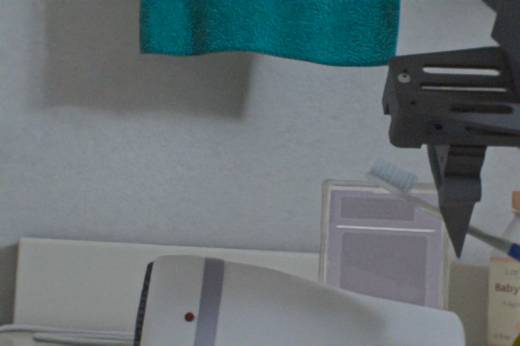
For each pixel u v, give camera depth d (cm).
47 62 105.4
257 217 102.5
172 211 103.3
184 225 103.1
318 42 93.9
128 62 104.7
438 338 63.7
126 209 103.7
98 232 103.8
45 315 101.5
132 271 101.0
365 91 102.4
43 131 105.0
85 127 104.6
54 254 101.8
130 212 103.6
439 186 56.5
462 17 102.0
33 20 105.8
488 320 92.2
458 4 102.2
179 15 95.8
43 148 104.9
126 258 101.2
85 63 105.1
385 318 63.9
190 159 103.5
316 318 62.7
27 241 102.2
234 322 61.5
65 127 104.8
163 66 104.3
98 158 104.3
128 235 103.5
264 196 102.6
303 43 93.9
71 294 101.4
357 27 94.0
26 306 101.7
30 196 104.7
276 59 103.4
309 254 99.8
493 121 49.3
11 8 106.1
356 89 102.5
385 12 93.2
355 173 101.9
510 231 91.8
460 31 102.0
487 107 50.3
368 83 102.4
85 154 104.4
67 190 104.4
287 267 99.7
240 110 103.4
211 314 61.4
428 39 102.2
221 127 103.4
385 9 93.3
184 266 63.4
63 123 104.8
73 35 105.4
